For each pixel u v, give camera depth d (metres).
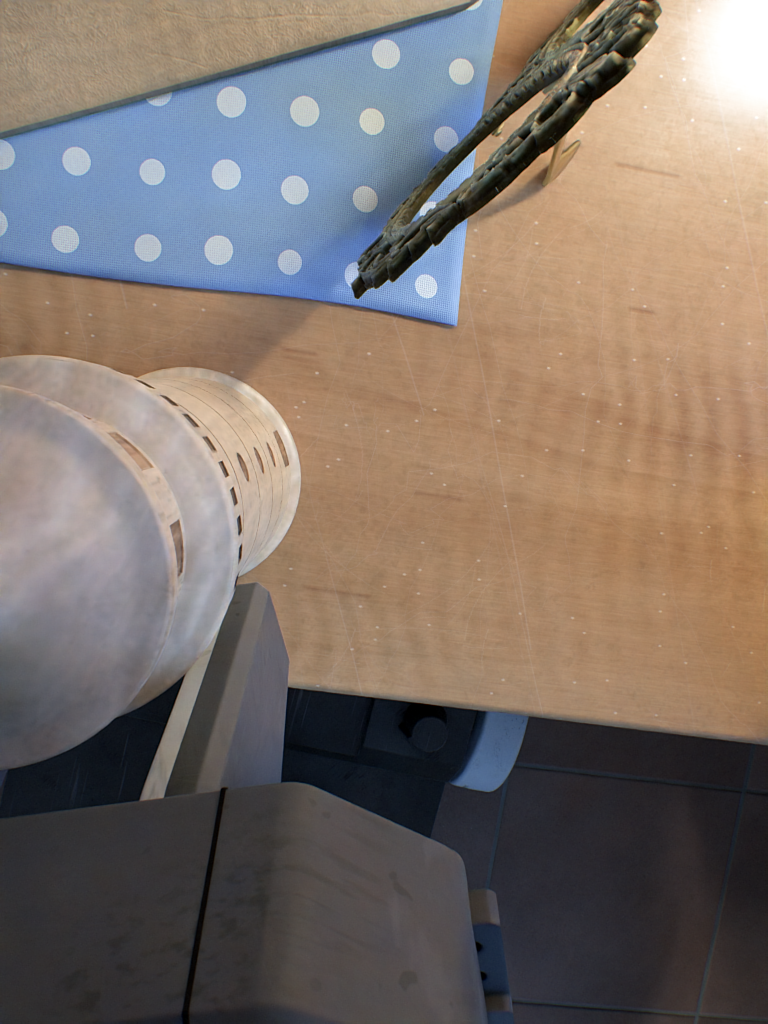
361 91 0.246
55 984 0.068
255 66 0.241
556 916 1.105
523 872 1.093
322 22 0.238
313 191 0.248
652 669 0.277
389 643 0.267
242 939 0.069
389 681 0.269
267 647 0.136
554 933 1.107
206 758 0.103
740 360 0.268
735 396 0.270
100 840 0.080
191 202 0.245
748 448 0.272
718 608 0.277
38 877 0.077
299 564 0.261
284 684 0.145
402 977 0.073
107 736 0.844
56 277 0.244
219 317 0.250
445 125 0.249
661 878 1.114
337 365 0.255
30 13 0.231
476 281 0.257
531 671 0.273
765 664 0.281
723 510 0.274
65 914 0.073
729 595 0.277
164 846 0.078
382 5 0.239
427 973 0.075
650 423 0.268
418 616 0.267
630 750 1.088
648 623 0.275
